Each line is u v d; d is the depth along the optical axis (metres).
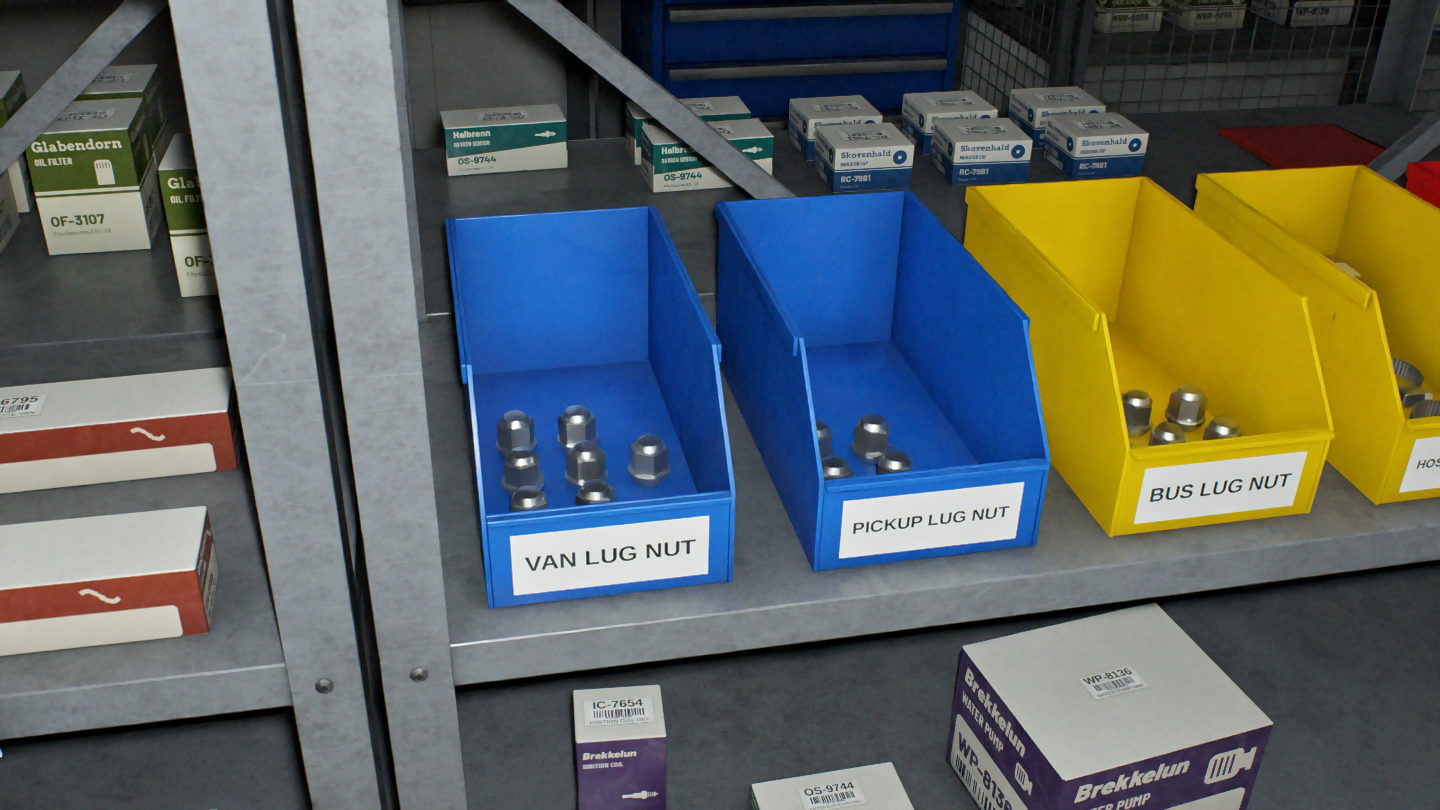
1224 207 0.997
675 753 1.188
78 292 1.096
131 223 1.158
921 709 1.242
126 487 0.853
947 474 0.771
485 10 3.205
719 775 1.166
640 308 0.983
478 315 0.959
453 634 0.737
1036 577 0.795
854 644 1.320
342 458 0.888
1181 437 0.876
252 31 0.550
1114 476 0.814
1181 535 0.831
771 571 0.792
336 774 0.754
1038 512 0.806
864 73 2.966
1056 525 0.838
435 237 1.206
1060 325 0.868
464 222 0.923
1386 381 0.843
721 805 1.136
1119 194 1.020
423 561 0.695
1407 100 1.600
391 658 0.722
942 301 0.928
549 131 1.340
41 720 0.698
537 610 0.756
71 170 1.125
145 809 1.116
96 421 0.836
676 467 0.880
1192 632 1.344
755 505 0.851
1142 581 0.815
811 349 1.026
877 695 1.257
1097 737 1.030
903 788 1.090
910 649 1.315
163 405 0.854
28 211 1.241
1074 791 1.003
